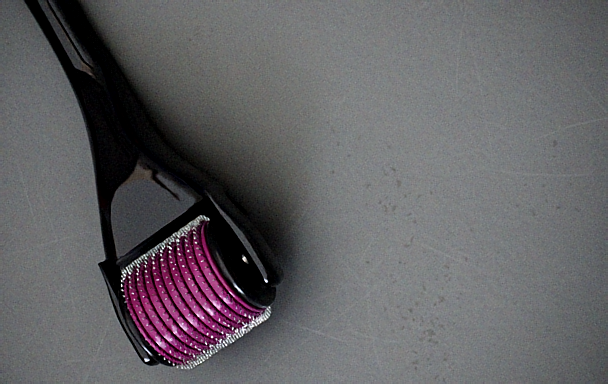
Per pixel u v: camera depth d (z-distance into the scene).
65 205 0.313
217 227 0.284
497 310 0.283
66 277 0.314
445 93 0.284
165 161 0.290
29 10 0.308
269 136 0.297
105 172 0.293
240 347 0.301
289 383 0.298
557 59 0.277
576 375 0.278
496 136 0.281
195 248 0.281
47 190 0.314
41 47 0.313
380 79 0.289
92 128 0.299
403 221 0.288
